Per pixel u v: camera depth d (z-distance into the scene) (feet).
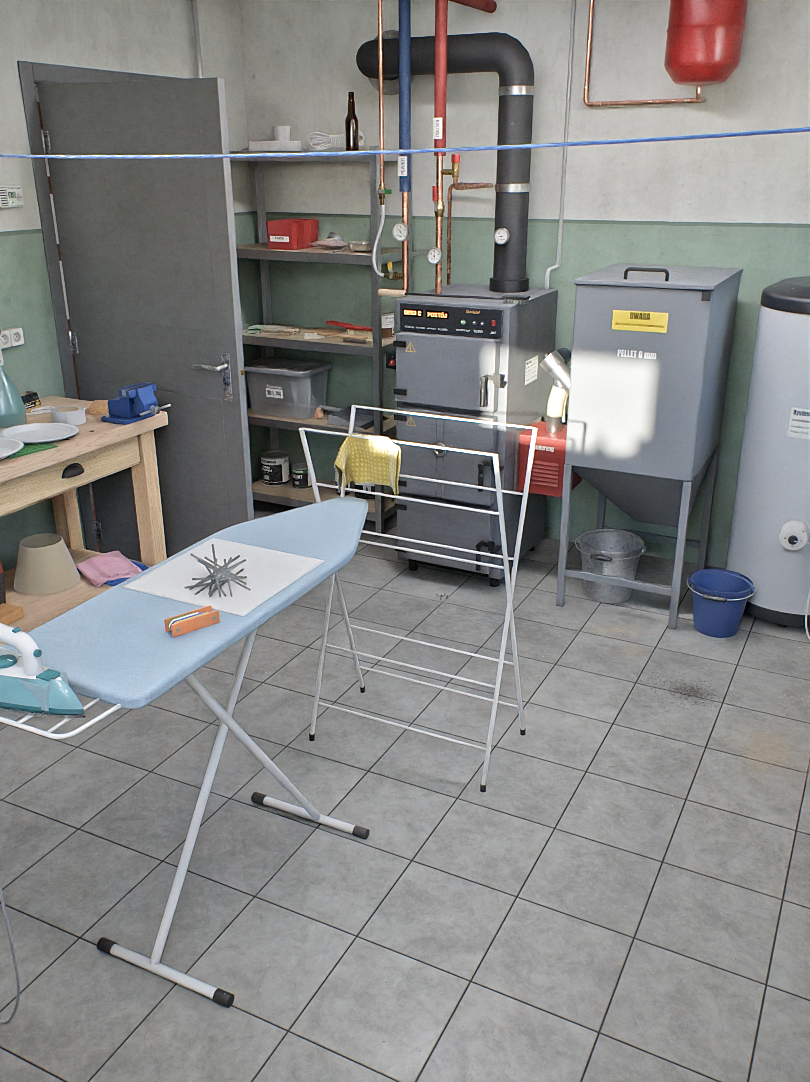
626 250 13.697
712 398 12.324
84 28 12.560
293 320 16.580
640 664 11.835
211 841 8.831
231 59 15.178
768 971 7.450
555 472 13.270
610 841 8.809
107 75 12.960
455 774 9.753
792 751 10.128
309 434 17.205
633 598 13.587
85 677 5.851
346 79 14.757
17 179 11.994
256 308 16.766
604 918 7.935
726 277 11.763
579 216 13.839
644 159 13.208
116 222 12.094
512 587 9.266
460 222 14.665
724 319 12.131
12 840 8.878
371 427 15.546
